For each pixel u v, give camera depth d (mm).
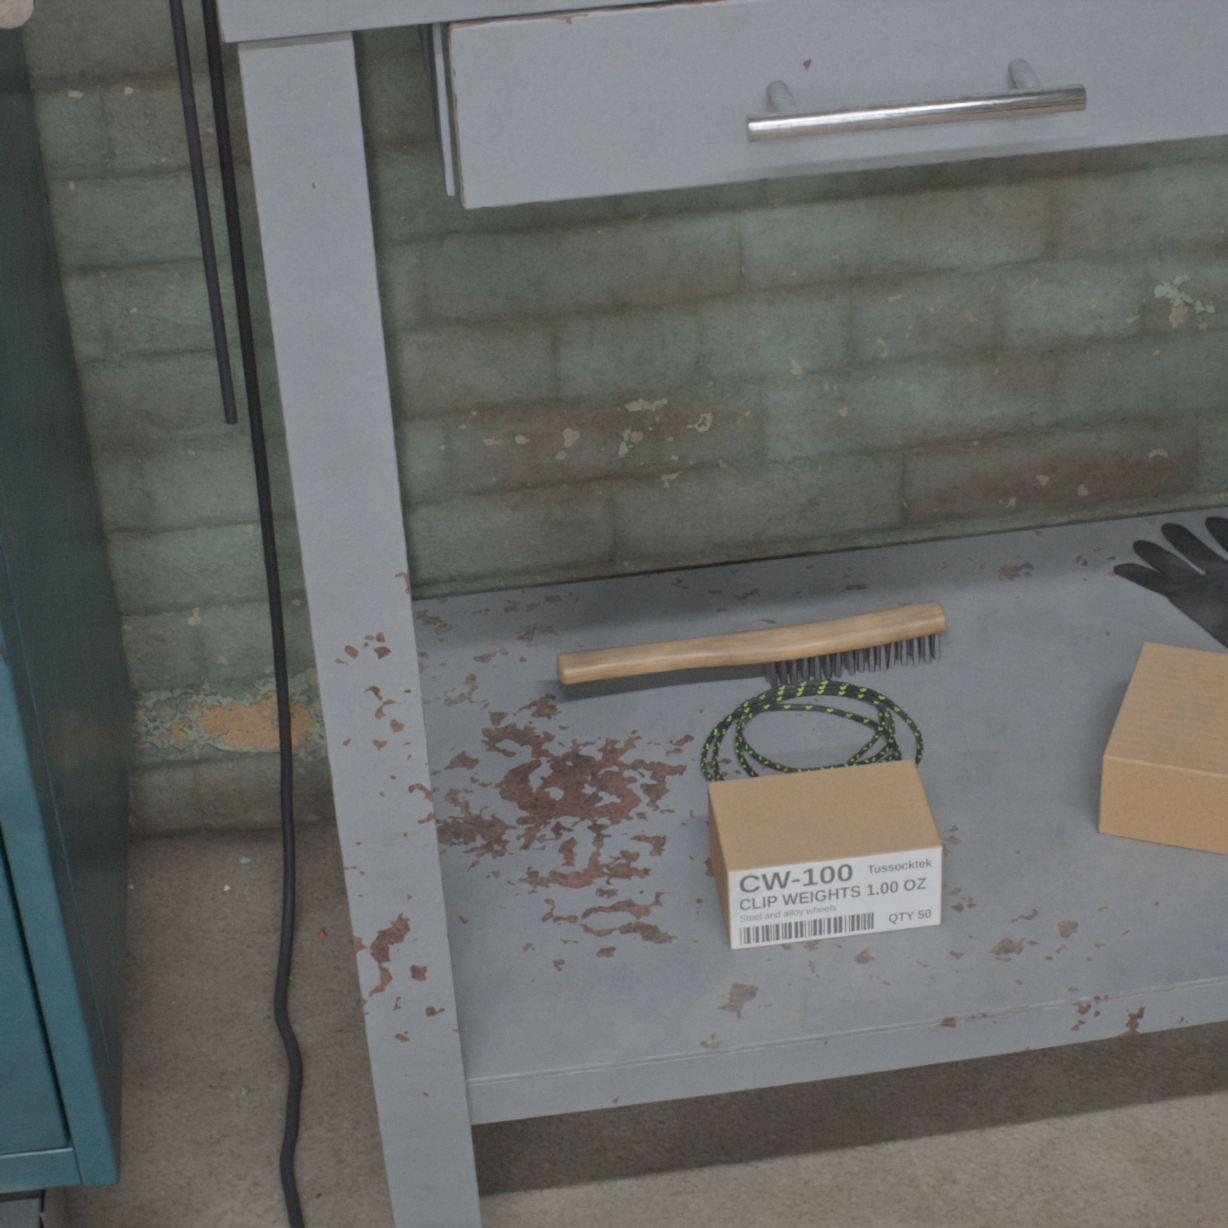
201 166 1534
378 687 1359
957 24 1222
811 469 1962
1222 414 1992
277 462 1899
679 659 1780
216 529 1922
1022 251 1897
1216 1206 1680
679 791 1722
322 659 1346
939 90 1237
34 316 1598
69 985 1453
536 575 1978
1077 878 1630
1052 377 1951
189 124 1520
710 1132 1763
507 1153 1754
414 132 1792
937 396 1945
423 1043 1478
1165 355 1957
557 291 1865
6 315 1473
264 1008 1884
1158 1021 1557
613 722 1788
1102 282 1918
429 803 1398
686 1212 1702
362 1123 1783
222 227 1808
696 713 1793
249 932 1955
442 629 1889
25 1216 1538
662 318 1887
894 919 1593
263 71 1193
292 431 1282
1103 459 1993
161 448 1887
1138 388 1967
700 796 1717
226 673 1979
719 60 1215
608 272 1863
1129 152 1871
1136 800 1642
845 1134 1755
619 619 1890
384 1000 1459
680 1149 1751
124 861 1760
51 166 1769
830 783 1626
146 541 1917
